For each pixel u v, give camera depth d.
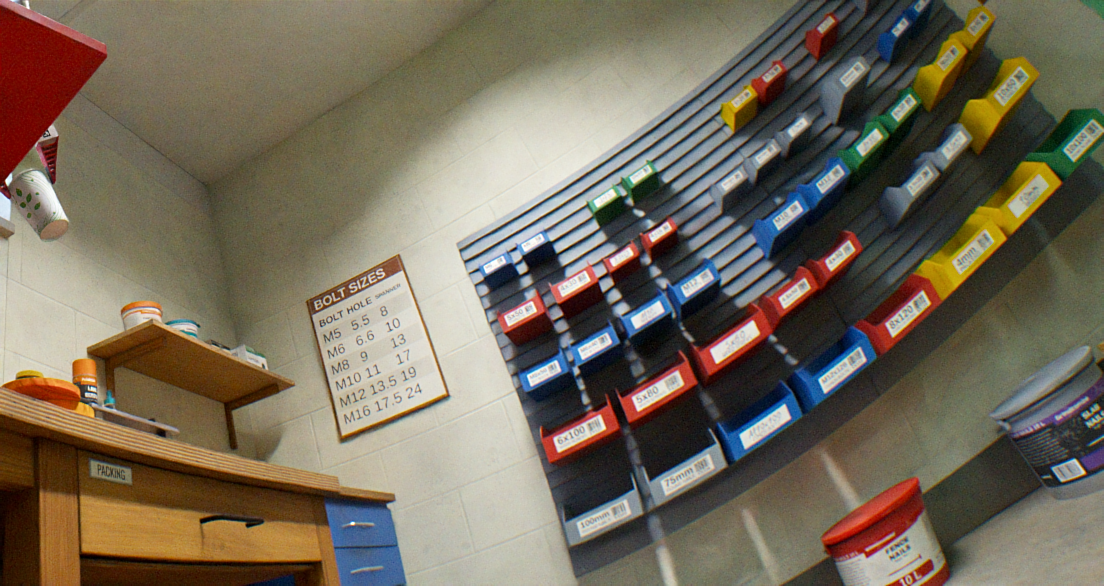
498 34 2.451
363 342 2.158
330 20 2.584
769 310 1.091
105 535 0.747
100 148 2.649
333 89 2.832
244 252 2.812
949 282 0.613
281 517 1.037
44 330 1.805
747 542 0.847
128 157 2.782
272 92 2.825
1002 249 0.564
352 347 2.177
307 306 2.417
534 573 1.268
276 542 0.981
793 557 0.709
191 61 2.693
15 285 1.830
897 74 1.045
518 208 2.001
